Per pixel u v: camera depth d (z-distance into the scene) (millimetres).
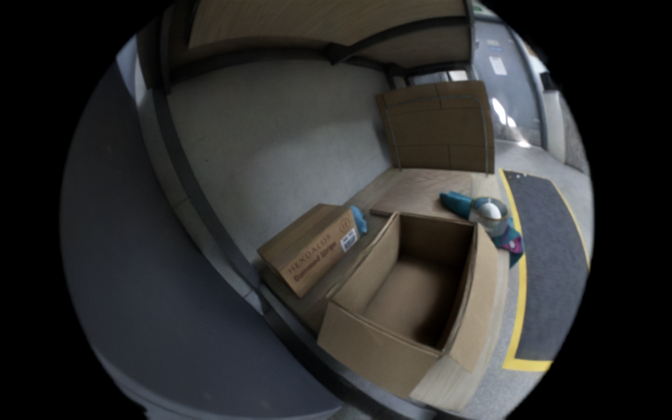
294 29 202
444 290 246
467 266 187
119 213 73
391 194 598
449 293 236
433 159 691
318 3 113
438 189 512
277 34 204
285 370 220
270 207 529
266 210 521
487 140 423
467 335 99
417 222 292
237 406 56
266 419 61
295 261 336
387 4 107
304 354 372
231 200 439
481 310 118
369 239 465
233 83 343
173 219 276
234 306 317
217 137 369
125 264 61
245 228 482
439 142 616
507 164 760
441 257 290
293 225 451
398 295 284
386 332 142
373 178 889
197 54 176
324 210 463
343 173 726
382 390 153
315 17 166
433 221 265
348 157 731
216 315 192
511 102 765
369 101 775
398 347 124
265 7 92
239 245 476
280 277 365
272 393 115
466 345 93
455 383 99
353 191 791
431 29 167
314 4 115
